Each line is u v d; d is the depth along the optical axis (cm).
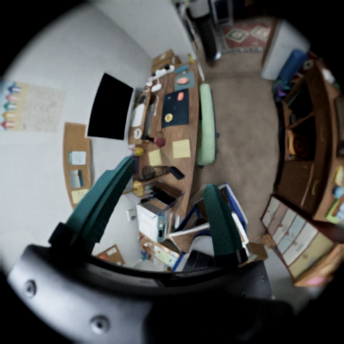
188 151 52.1
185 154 53.4
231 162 96.4
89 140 44.2
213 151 30.3
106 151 59.6
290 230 23.3
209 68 78.2
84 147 42.4
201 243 34.5
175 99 49.8
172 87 51.0
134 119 61.5
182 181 57.6
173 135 57.0
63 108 22.3
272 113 51.3
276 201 52.5
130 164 6.8
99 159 55.6
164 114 56.3
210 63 73.4
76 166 39.7
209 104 27.1
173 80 49.2
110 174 5.1
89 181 49.4
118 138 51.7
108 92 33.7
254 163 79.0
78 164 40.8
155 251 91.4
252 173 81.7
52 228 22.5
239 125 82.2
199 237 38.9
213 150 30.3
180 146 54.5
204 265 22.3
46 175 22.5
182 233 51.4
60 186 31.1
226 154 98.7
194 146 50.5
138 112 58.3
